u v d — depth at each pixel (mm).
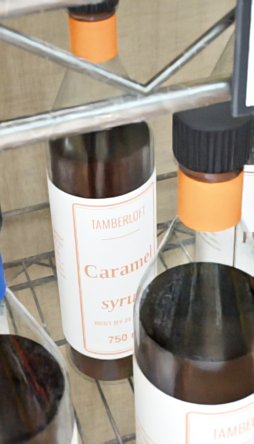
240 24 168
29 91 671
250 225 561
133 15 667
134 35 677
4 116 675
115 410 920
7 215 700
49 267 749
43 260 770
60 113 170
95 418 916
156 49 691
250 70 174
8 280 768
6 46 643
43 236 755
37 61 659
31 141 169
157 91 176
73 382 872
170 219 797
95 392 893
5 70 653
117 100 173
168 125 737
